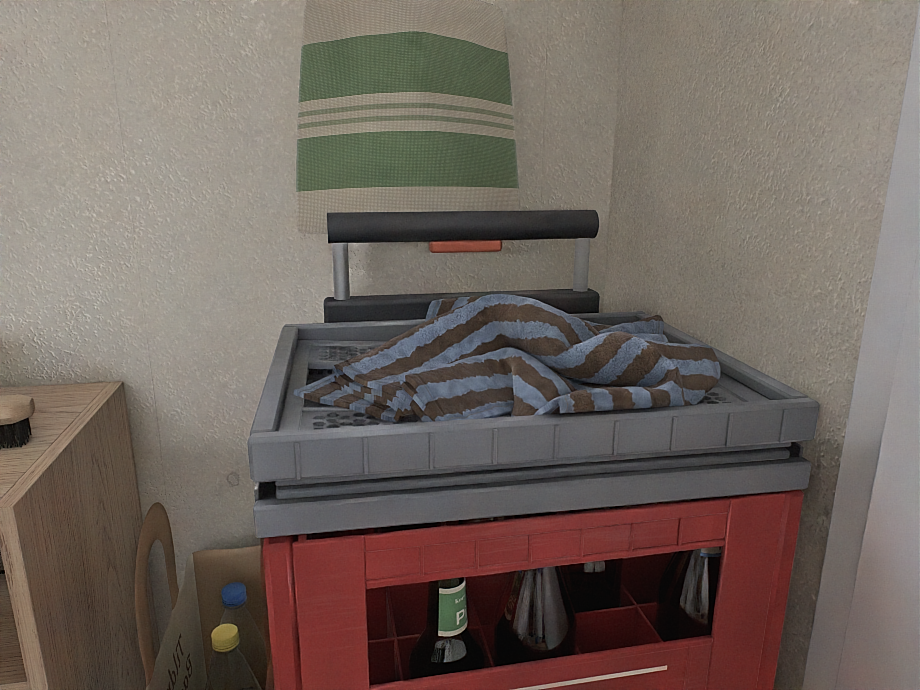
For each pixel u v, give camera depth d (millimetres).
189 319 884
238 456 947
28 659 599
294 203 871
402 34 786
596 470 476
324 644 462
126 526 855
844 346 530
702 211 721
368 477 446
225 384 916
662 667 531
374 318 721
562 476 473
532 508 466
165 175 832
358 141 817
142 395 898
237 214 861
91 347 869
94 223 831
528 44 875
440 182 838
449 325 564
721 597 523
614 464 478
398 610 640
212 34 802
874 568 479
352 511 442
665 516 491
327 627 459
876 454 493
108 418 807
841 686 517
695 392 523
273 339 912
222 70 814
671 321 798
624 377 502
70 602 669
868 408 498
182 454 930
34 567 595
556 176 929
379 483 449
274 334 911
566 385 522
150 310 871
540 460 459
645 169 844
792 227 583
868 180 499
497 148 854
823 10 535
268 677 727
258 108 833
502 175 863
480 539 465
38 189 809
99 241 838
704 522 502
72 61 781
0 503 566
